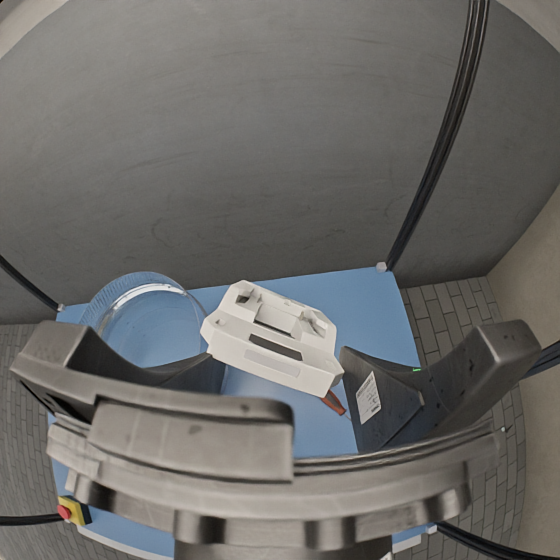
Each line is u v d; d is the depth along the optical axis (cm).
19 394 106.7
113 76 34.5
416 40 33.4
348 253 106.7
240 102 48.8
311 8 29.2
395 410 7.4
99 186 60.1
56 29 15.3
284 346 14.5
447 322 131.3
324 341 17.3
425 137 58.6
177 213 76.5
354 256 109.1
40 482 74.5
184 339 53.9
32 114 31.2
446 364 5.1
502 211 86.7
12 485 60.2
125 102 41.5
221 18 29.7
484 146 58.4
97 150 50.0
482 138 55.8
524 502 59.2
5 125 27.8
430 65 38.7
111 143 49.7
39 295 48.5
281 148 61.6
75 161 50.0
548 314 86.3
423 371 6.2
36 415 101.7
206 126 52.9
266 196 75.8
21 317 125.3
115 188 62.5
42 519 17.5
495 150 58.9
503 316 127.5
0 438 81.1
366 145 62.0
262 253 100.6
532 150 54.6
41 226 65.0
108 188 61.7
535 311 97.3
